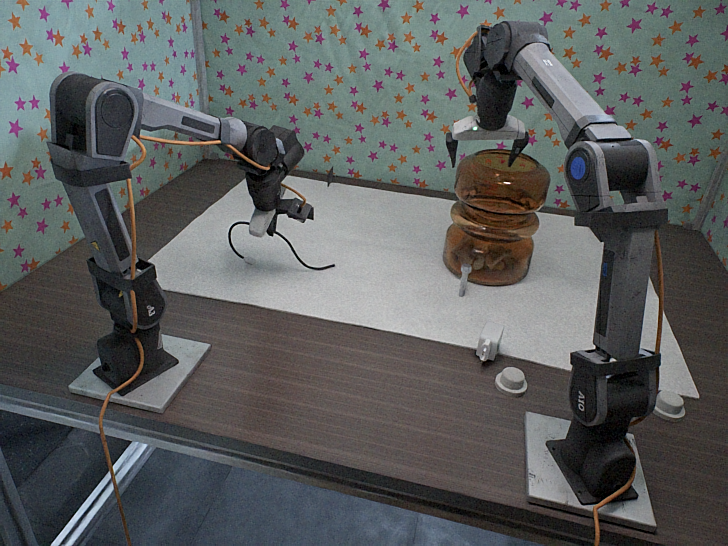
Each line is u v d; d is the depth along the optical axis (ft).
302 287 3.629
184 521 5.270
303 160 5.433
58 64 3.541
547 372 3.055
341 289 3.635
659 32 4.217
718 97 4.334
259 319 3.316
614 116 4.573
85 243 3.980
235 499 5.503
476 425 2.682
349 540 5.200
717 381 3.081
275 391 2.799
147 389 2.698
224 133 2.664
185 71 4.998
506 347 3.208
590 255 4.266
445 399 2.823
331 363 3.010
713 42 4.169
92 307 3.322
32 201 3.521
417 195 5.081
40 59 3.397
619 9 4.205
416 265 3.959
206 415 2.634
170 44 4.701
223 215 4.479
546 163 4.888
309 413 2.683
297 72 5.021
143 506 5.382
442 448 2.546
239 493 5.564
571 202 5.005
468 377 2.979
